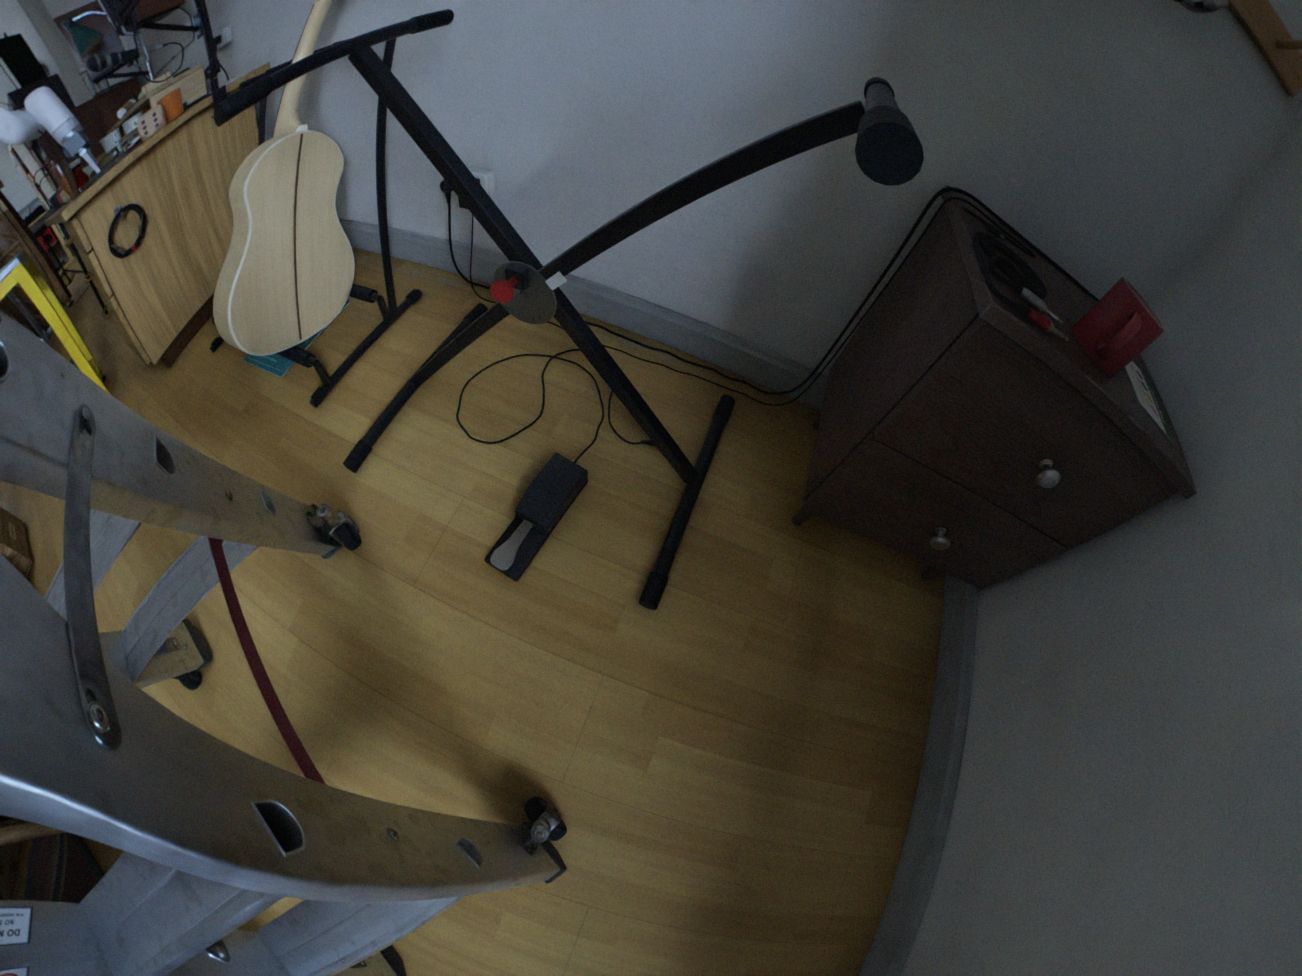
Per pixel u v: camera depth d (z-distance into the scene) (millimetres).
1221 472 331
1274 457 224
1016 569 688
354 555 659
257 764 150
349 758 515
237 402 690
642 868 566
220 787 104
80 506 59
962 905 459
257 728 468
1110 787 353
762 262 796
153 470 162
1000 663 687
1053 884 339
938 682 817
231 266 440
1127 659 426
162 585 291
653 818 608
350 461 695
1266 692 165
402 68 493
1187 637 334
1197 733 256
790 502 932
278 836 137
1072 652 536
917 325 527
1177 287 424
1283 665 150
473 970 402
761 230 737
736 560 844
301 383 761
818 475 735
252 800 124
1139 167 321
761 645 781
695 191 358
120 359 548
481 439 821
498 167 726
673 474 892
